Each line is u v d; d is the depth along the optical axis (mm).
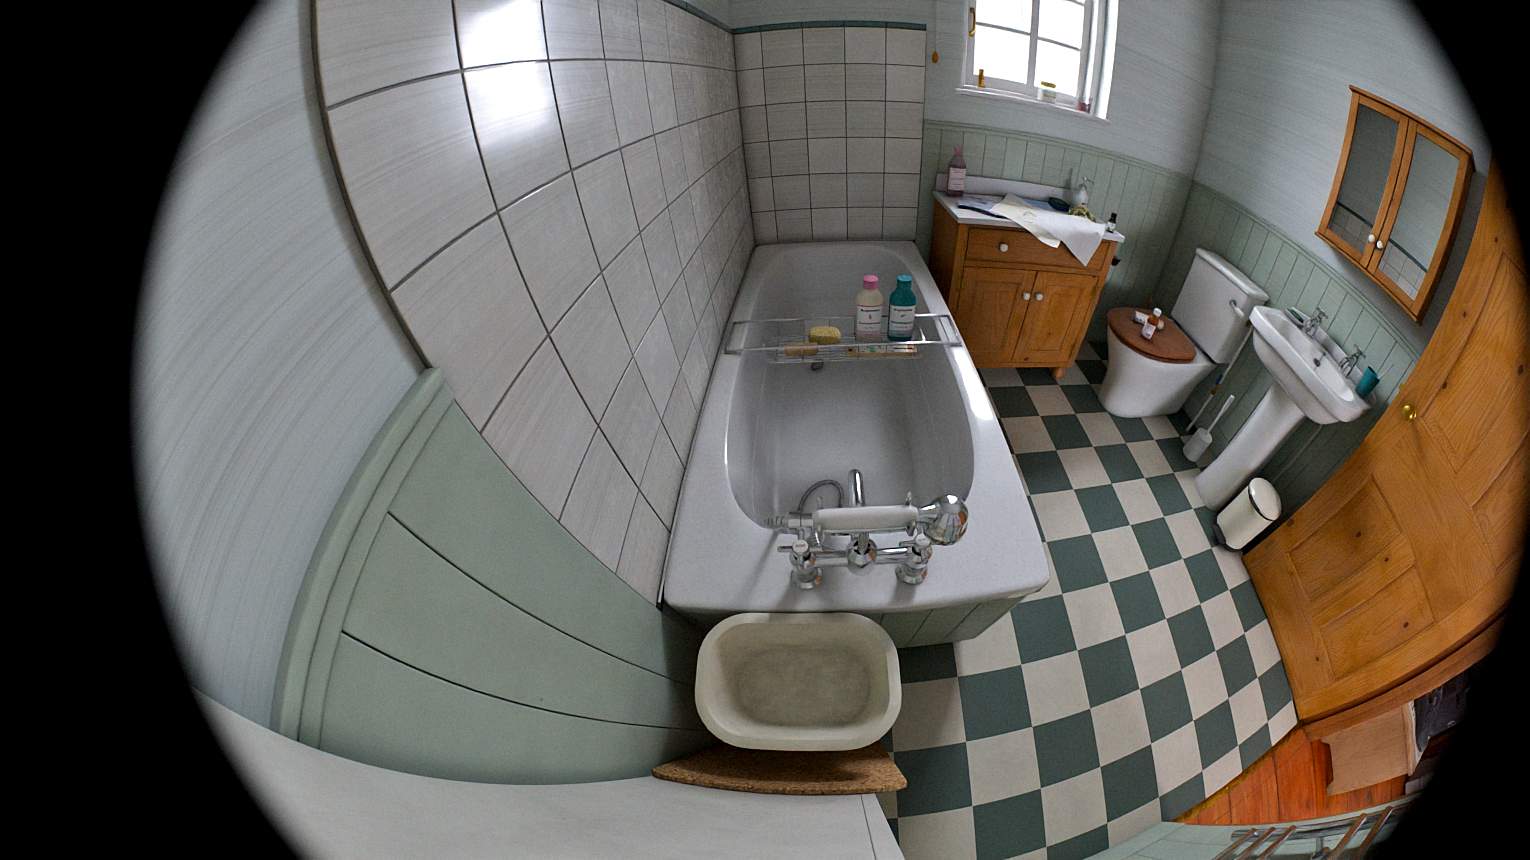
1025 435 1567
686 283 830
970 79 1234
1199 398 1513
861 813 273
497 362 290
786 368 1664
